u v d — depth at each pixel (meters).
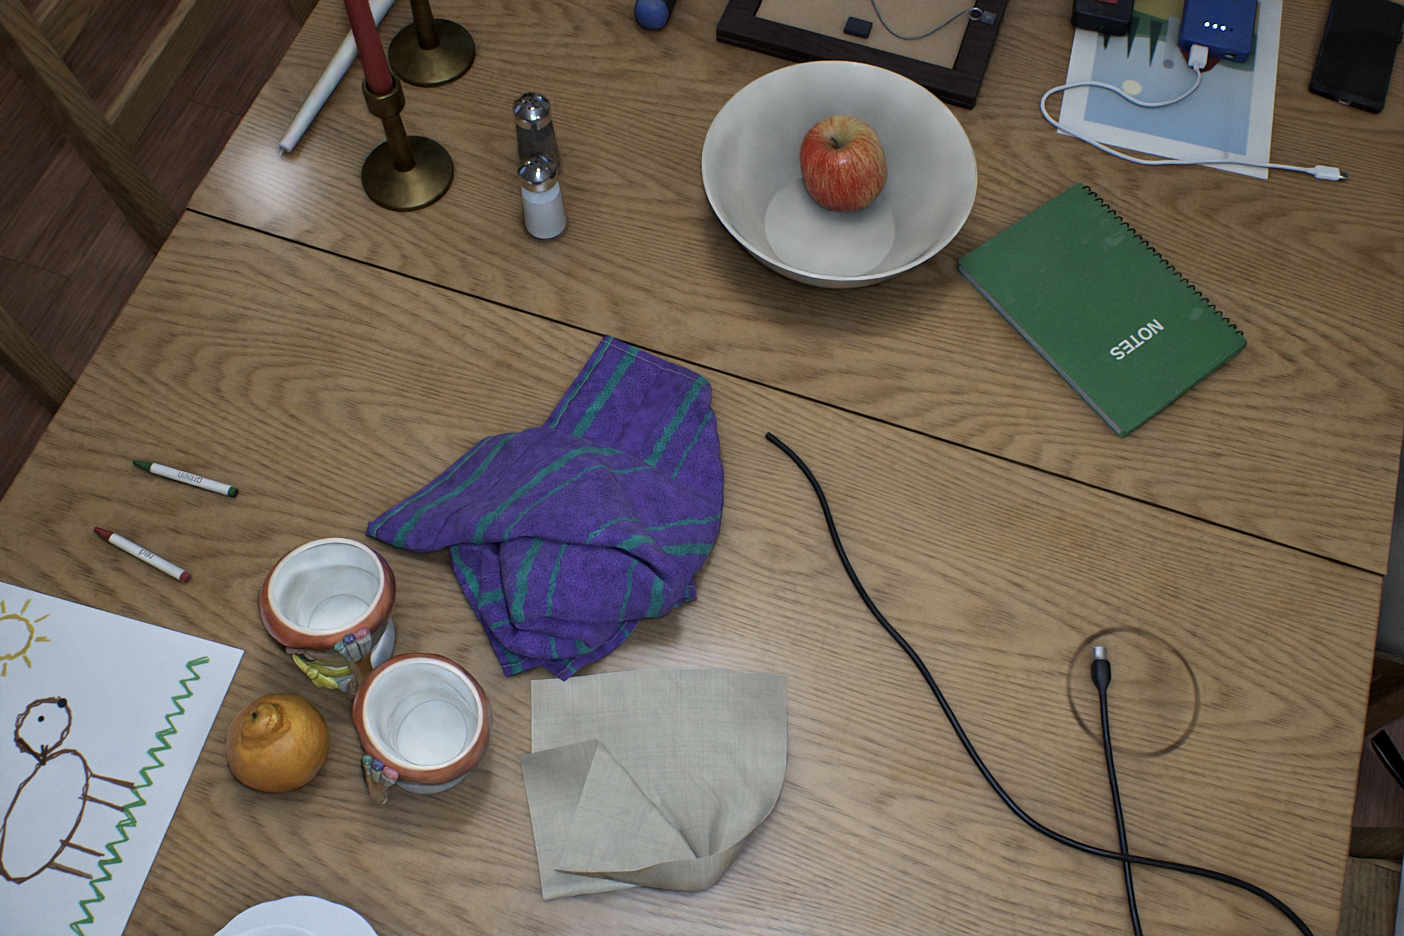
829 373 1.092
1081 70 1.242
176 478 1.034
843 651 0.985
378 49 1.026
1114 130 1.210
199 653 0.976
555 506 0.956
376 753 0.851
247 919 0.878
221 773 0.938
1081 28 1.266
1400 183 1.190
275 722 0.879
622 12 1.267
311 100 1.194
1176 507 1.042
